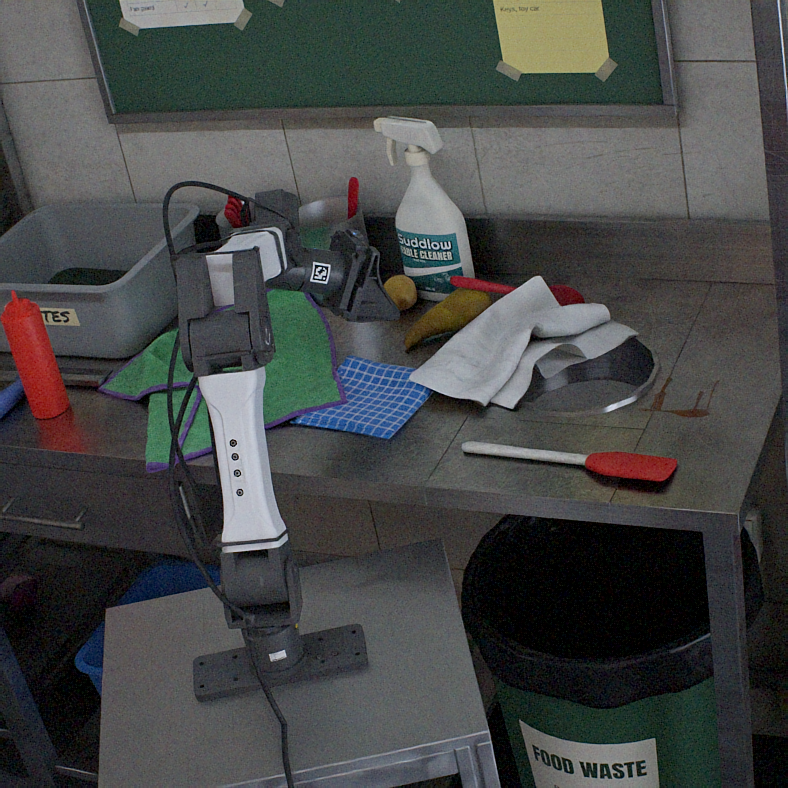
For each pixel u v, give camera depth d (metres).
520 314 2.160
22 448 2.140
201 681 1.787
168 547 2.137
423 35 2.148
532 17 2.070
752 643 2.534
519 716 2.206
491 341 2.117
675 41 2.026
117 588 2.954
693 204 2.148
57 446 2.124
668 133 2.104
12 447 2.147
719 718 1.930
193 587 2.772
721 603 1.828
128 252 2.486
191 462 2.028
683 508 1.760
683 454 1.848
